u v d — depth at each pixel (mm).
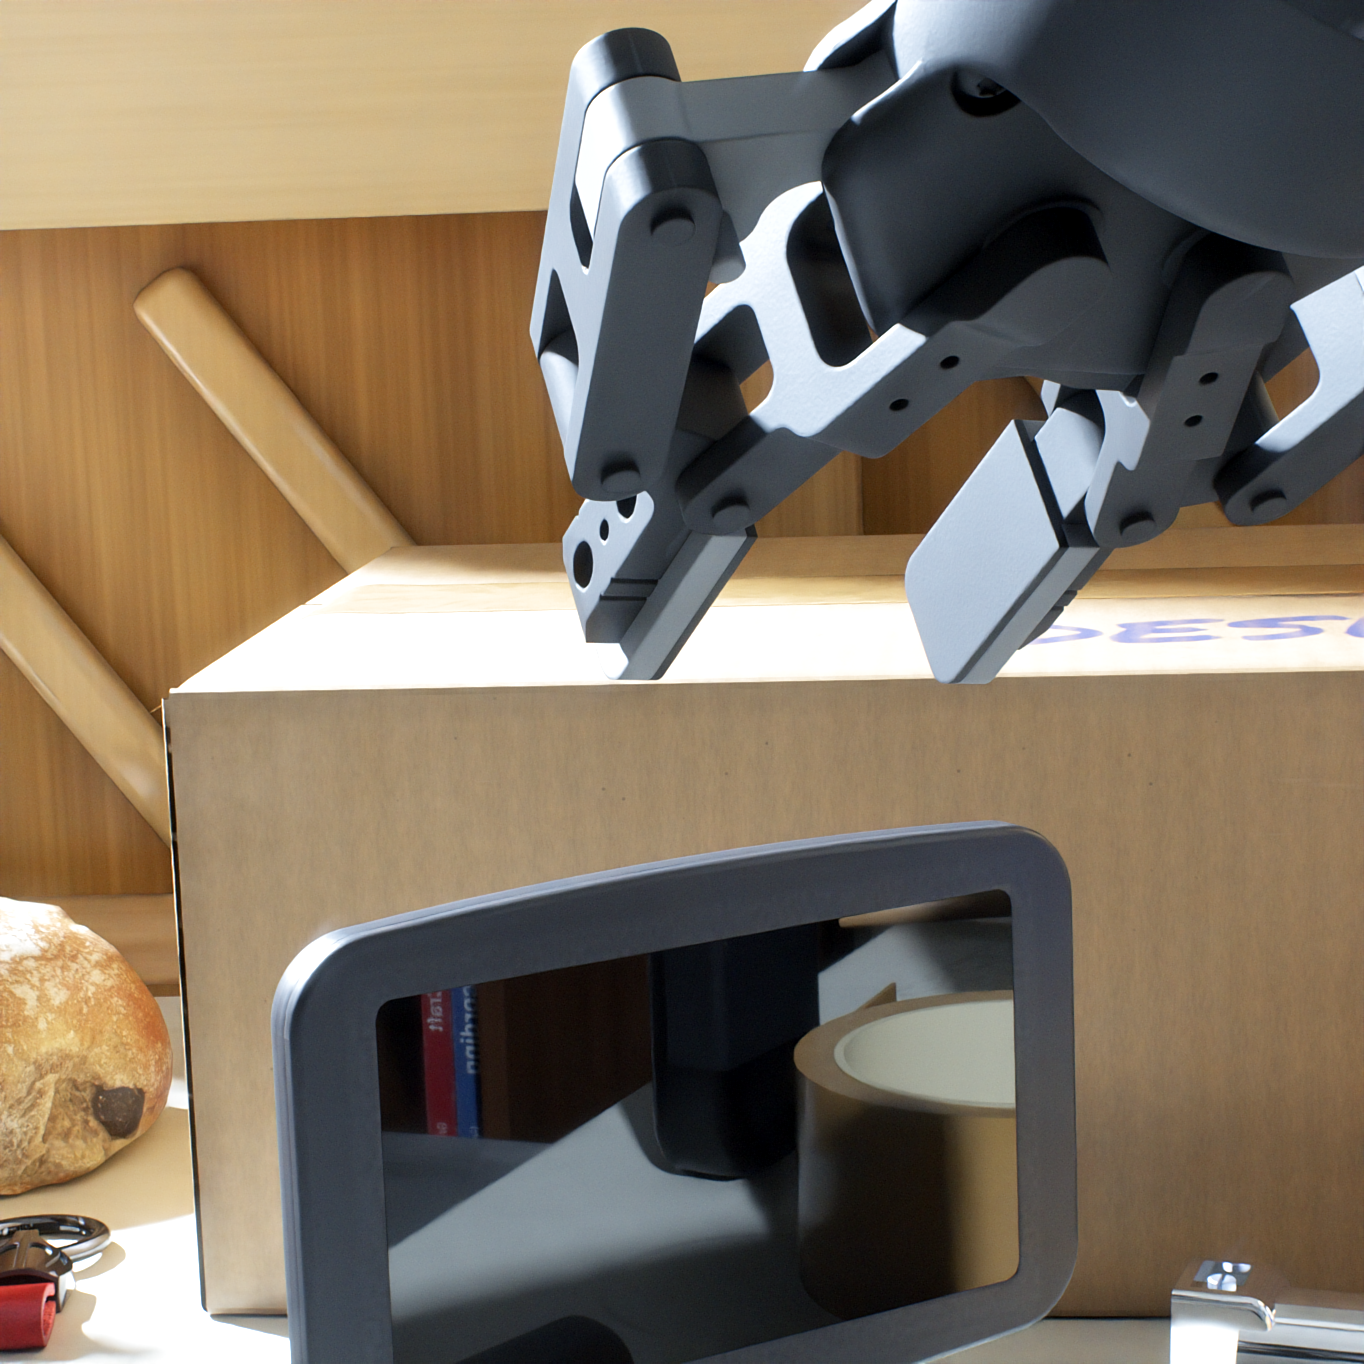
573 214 388
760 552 843
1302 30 333
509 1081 487
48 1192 771
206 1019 672
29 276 1019
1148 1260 659
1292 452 442
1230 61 338
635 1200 501
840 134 372
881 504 1016
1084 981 650
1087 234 382
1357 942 644
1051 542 452
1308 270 408
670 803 654
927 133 368
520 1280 492
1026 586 457
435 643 707
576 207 388
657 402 396
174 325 1001
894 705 646
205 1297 682
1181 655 655
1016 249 382
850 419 400
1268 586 740
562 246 394
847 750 648
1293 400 1004
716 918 502
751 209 381
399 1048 477
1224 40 337
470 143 949
